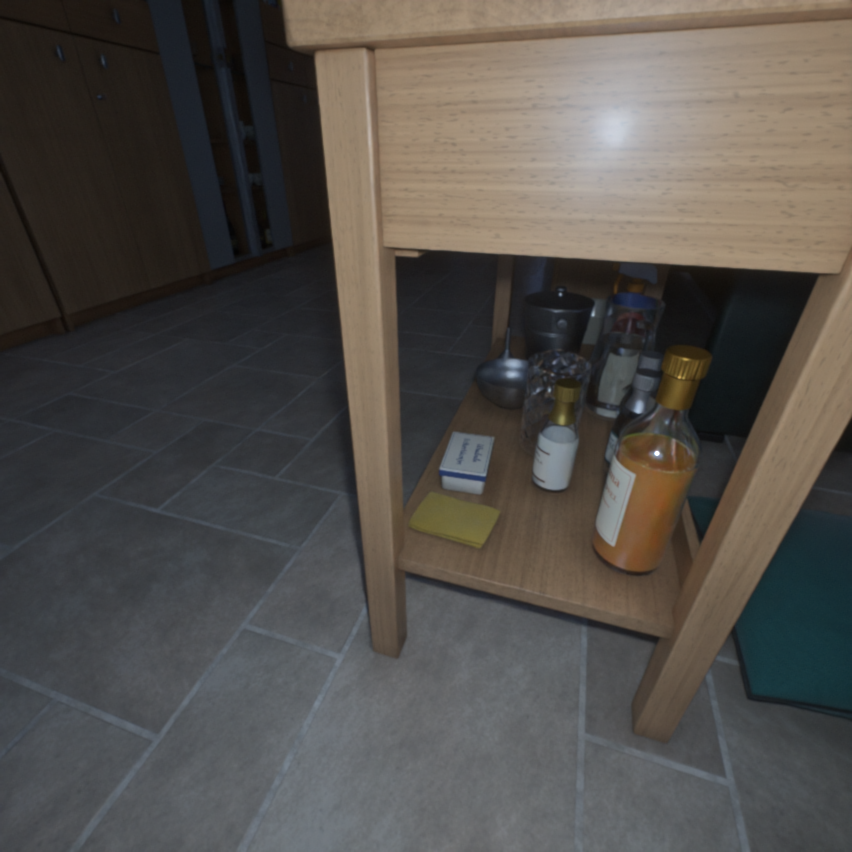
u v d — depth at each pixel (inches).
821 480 39.30
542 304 38.51
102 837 18.73
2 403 51.15
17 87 59.54
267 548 32.44
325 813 19.42
